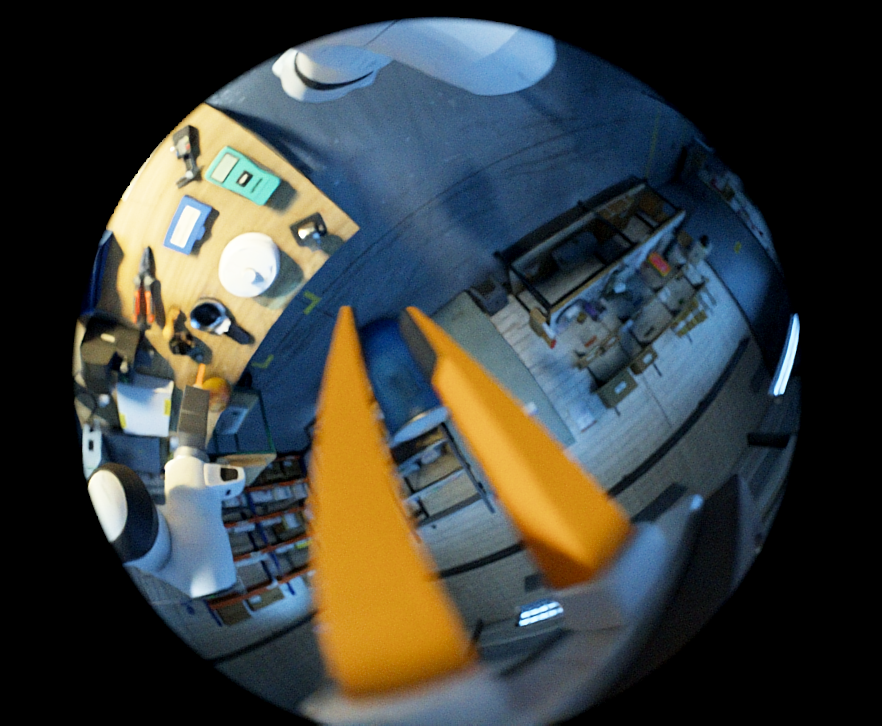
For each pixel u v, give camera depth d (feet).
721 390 4.624
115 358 0.560
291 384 6.828
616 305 7.014
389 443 8.063
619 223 6.015
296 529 9.881
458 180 3.854
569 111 2.368
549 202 5.408
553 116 2.556
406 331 0.264
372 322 6.688
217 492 0.645
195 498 0.501
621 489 5.687
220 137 0.348
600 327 7.213
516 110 2.400
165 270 0.704
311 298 4.734
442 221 4.748
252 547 6.997
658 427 5.861
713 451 4.486
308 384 7.386
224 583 0.375
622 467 6.228
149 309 0.716
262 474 9.058
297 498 9.690
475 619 6.911
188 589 0.239
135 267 0.464
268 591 5.050
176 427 1.706
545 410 6.207
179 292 0.908
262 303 1.546
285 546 7.314
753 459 2.681
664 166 4.282
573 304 5.876
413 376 5.960
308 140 1.871
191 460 0.578
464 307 7.590
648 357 5.723
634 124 2.356
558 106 2.252
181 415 0.597
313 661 4.211
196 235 0.717
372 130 2.208
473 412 0.167
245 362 1.895
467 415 0.175
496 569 7.201
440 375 0.210
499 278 8.020
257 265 1.128
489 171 3.861
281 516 8.232
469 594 7.319
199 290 1.039
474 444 0.169
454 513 6.764
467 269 6.767
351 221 1.430
